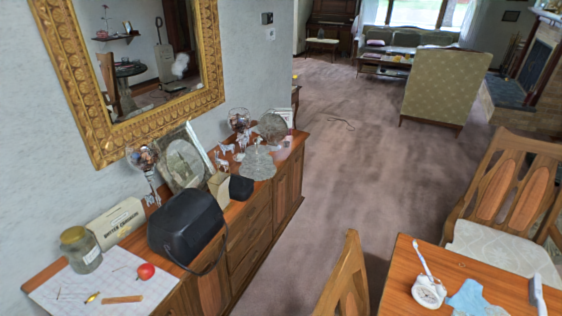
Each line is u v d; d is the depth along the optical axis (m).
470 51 3.068
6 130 0.857
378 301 1.734
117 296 0.965
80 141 1.063
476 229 1.609
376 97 4.773
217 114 1.784
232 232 1.359
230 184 1.391
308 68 6.268
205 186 1.450
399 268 1.089
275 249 2.055
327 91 4.992
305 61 6.801
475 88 3.188
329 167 2.966
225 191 1.310
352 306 0.877
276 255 2.010
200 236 1.050
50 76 0.925
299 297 1.747
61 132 0.996
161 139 1.261
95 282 1.008
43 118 0.937
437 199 2.556
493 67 6.243
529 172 1.471
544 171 1.438
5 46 0.808
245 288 1.637
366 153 3.219
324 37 7.220
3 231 0.914
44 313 1.101
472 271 1.083
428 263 1.111
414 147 3.352
